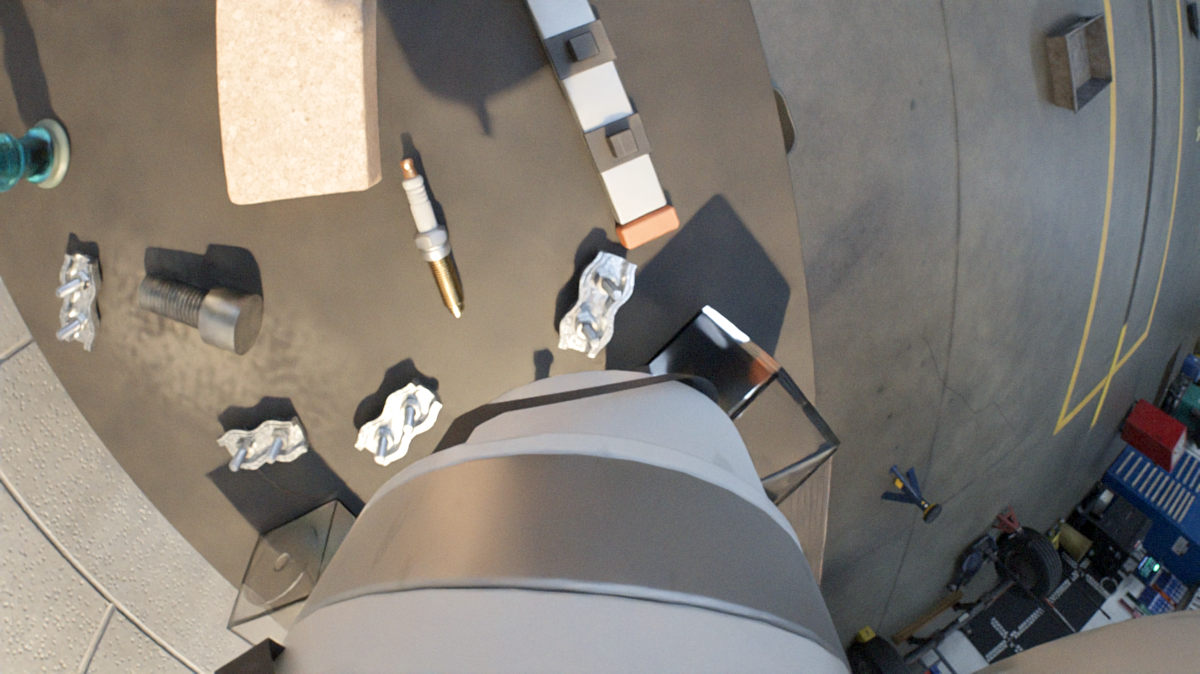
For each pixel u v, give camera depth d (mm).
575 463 51
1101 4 1263
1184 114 1822
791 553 51
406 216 210
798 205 1355
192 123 166
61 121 141
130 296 187
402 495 53
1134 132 1676
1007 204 1576
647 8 194
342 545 54
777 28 1121
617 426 81
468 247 223
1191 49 1583
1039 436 2569
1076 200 1710
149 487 230
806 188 1338
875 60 1210
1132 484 3579
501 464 52
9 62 114
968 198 1506
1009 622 3766
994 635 3747
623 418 84
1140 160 1793
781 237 257
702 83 214
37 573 174
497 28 185
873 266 1515
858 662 2942
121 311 188
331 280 213
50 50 124
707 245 249
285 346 220
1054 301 1961
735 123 225
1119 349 2616
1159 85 1602
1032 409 2347
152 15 139
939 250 1567
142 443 218
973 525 2774
